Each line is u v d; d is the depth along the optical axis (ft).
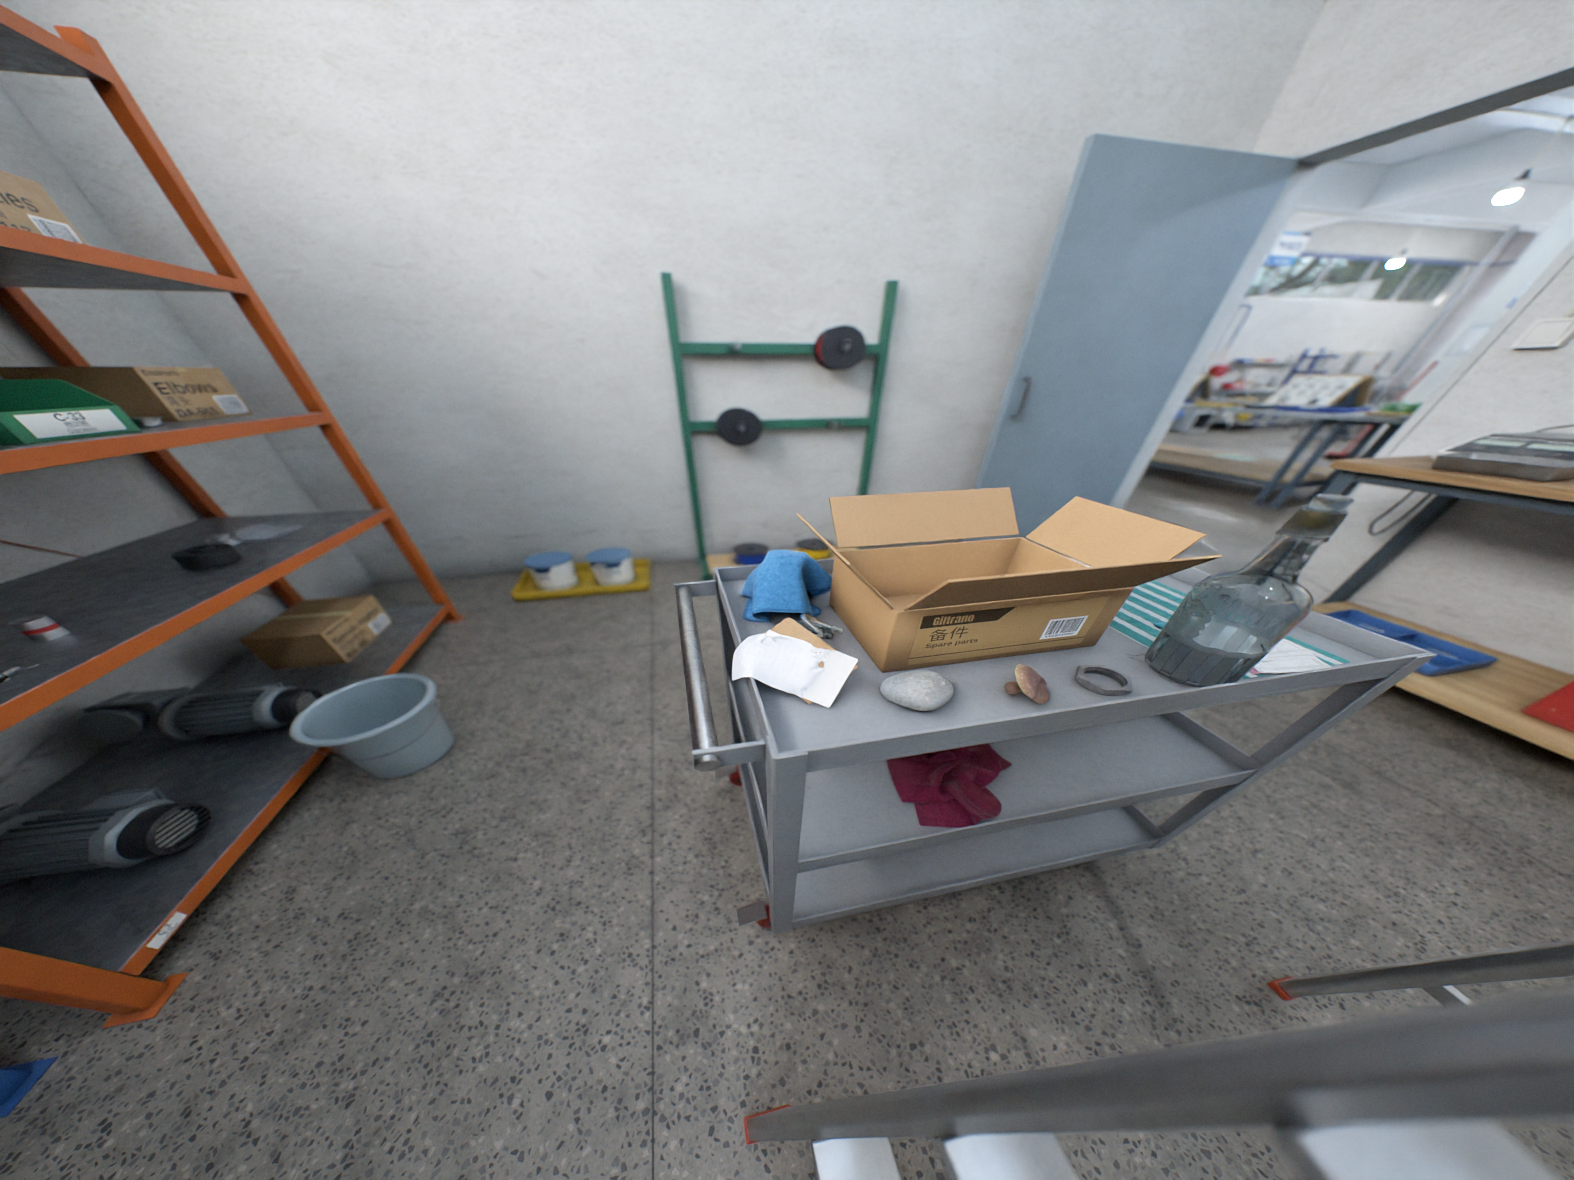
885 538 2.137
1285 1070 0.606
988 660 1.856
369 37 4.097
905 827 2.107
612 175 4.969
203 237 3.608
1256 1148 2.035
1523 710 3.826
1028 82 5.131
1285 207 6.002
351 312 5.285
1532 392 4.332
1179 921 2.876
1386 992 2.543
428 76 4.300
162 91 4.070
